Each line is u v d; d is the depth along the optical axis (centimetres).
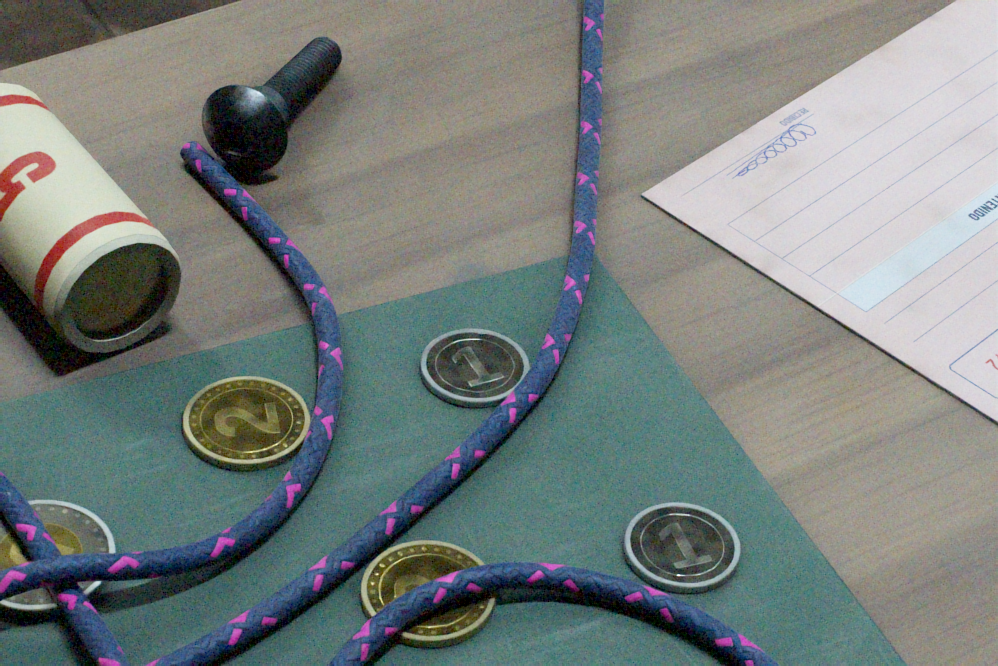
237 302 46.4
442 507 42.3
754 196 49.6
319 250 47.6
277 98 49.2
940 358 46.3
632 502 42.7
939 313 47.3
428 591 40.0
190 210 48.3
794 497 43.4
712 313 47.0
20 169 44.9
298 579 40.3
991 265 48.4
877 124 51.7
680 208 49.2
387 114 51.0
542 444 43.6
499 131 50.8
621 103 51.8
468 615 40.3
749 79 52.7
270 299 46.5
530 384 44.0
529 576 40.5
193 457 42.8
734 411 45.0
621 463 43.4
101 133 49.9
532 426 43.9
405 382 44.6
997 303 47.6
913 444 44.6
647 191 49.5
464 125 50.9
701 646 40.3
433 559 41.2
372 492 42.5
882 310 47.2
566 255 47.6
